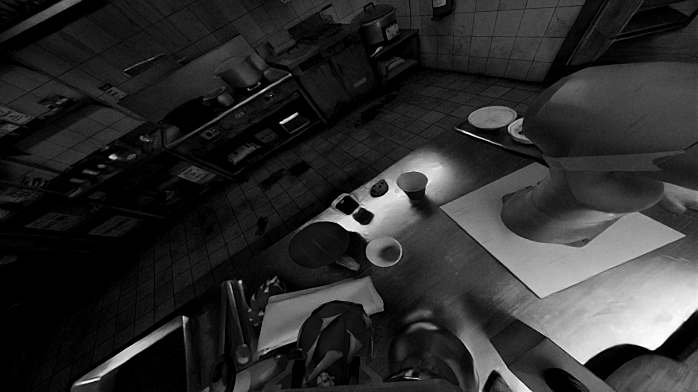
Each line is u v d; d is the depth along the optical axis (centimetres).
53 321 192.8
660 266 35.3
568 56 147.4
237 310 55.7
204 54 167.5
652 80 15.2
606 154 18.4
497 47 172.4
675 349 29.9
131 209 183.3
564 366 24.5
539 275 38.9
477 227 47.4
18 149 156.8
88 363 152.9
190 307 61.1
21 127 149.9
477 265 44.0
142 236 228.1
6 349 191.0
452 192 55.7
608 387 23.0
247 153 217.5
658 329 31.5
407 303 44.0
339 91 206.1
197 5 152.3
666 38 157.3
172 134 172.0
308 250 43.5
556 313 36.0
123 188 166.8
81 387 54.1
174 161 194.2
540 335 27.8
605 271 37.1
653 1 151.1
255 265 62.5
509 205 44.4
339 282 48.8
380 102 232.2
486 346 36.4
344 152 201.0
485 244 44.8
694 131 14.1
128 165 156.6
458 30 182.8
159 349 56.3
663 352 30.1
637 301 33.8
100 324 171.8
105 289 195.8
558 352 25.5
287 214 176.8
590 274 36.7
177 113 176.1
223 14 162.5
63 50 136.0
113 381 55.1
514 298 38.9
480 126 60.5
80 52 140.1
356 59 191.4
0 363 182.7
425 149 67.8
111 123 173.8
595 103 17.1
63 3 117.4
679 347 29.9
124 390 52.7
